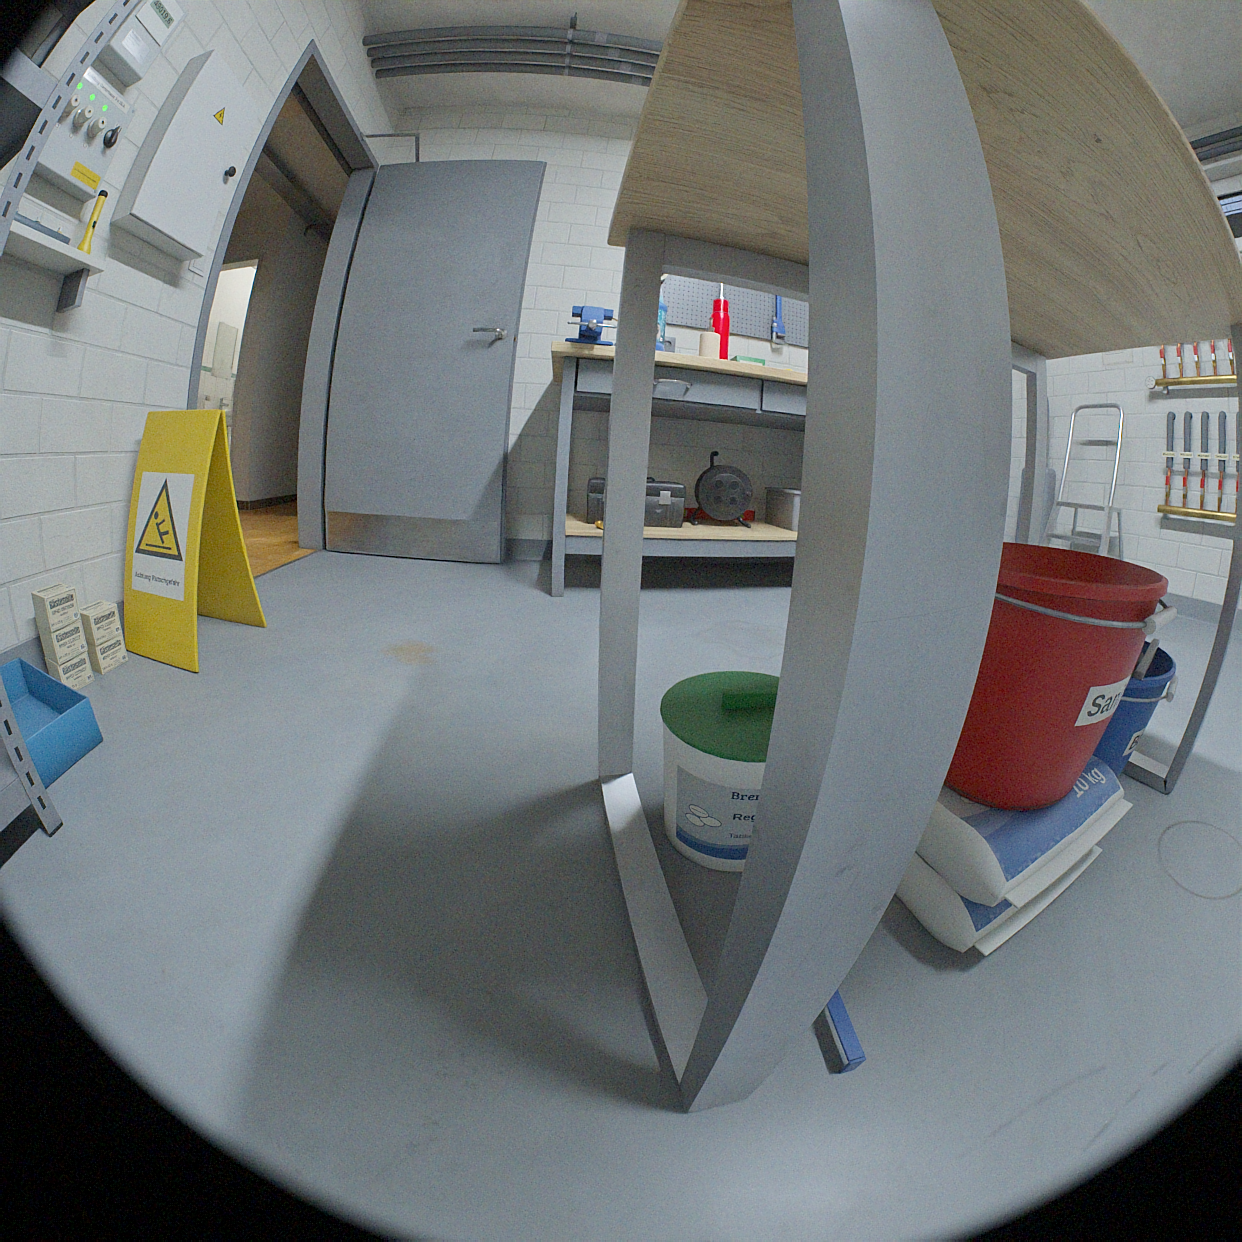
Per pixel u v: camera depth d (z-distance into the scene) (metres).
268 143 1.553
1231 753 0.347
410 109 1.707
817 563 0.106
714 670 1.078
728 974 0.118
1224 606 0.351
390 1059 0.114
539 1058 0.166
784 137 0.336
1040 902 0.261
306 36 0.677
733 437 2.351
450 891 0.351
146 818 0.202
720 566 2.309
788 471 2.448
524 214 1.843
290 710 0.597
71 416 0.358
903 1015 0.200
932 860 0.330
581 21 1.288
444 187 1.736
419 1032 0.157
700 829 0.446
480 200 1.787
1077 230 0.337
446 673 0.902
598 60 1.460
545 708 0.827
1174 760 0.370
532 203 1.845
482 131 1.849
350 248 1.675
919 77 0.086
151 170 0.352
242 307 3.229
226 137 0.553
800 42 0.103
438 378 1.833
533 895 0.376
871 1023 0.200
